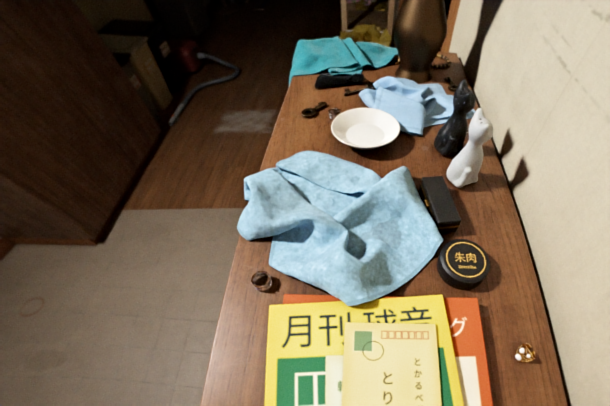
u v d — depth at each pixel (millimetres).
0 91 1058
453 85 577
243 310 332
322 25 2998
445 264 342
